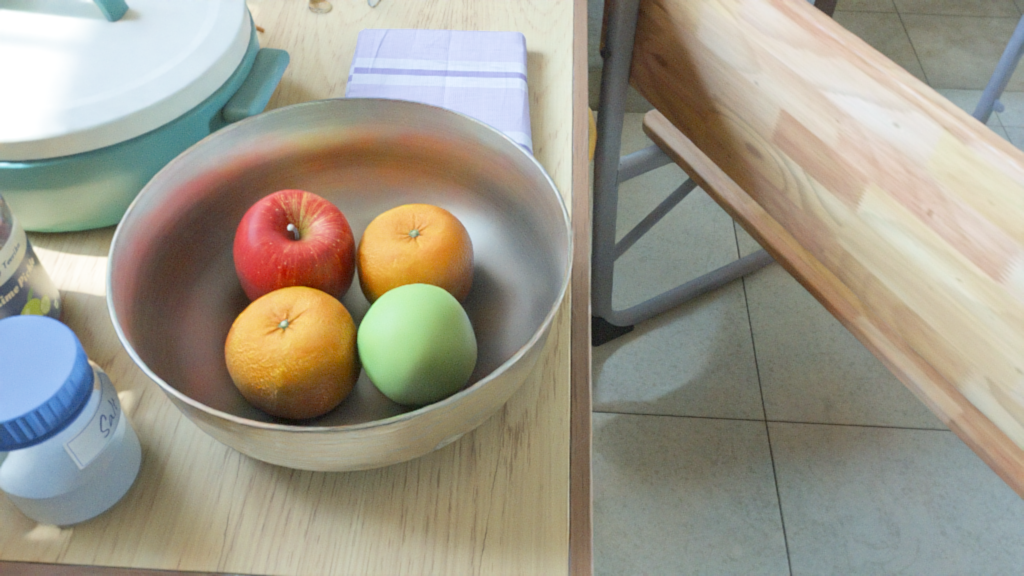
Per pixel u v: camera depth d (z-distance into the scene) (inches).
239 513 17.23
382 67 25.81
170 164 18.88
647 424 53.36
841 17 83.30
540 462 18.07
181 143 21.18
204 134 21.62
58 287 20.99
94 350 19.78
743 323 58.64
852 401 54.67
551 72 26.95
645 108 72.86
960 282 28.75
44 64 20.43
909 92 27.77
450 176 21.40
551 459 18.12
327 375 17.42
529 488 17.68
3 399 14.62
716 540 48.51
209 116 21.51
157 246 18.92
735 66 34.67
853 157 30.90
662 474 51.14
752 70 33.88
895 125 28.74
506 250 20.76
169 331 18.77
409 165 21.61
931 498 50.37
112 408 16.22
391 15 28.90
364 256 19.18
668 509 49.69
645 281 60.98
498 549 16.82
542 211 19.37
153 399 18.94
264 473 17.81
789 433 53.08
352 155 21.50
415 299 17.41
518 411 18.87
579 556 16.76
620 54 39.91
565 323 20.48
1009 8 84.75
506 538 16.97
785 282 61.10
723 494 50.35
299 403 17.52
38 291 18.87
